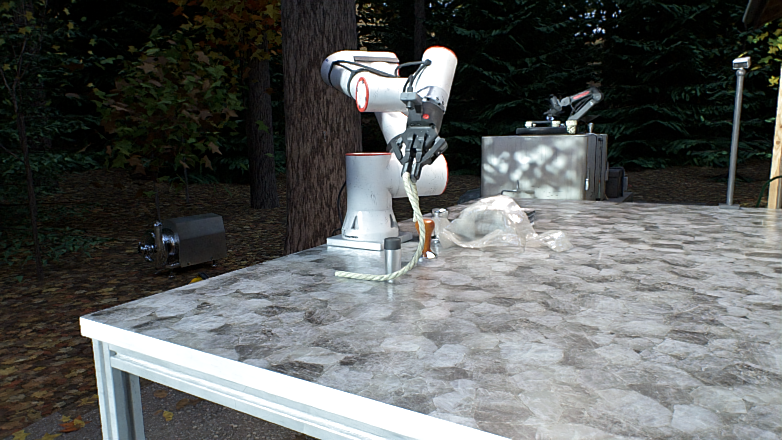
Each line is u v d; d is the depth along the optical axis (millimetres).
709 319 766
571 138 3514
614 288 925
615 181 4379
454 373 607
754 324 743
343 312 825
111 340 791
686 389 560
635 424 495
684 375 592
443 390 567
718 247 1233
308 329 755
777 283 938
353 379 596
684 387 564
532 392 559
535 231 1478
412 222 1672
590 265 1088
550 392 558
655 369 608
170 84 5624
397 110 1249
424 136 1103
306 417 629
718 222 1567
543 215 1764
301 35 3395
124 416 847
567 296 885
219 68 5754
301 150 3508
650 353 652
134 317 821
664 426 491
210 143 5882
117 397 834
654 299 861
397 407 535
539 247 1269
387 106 1224
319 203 3528
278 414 641
